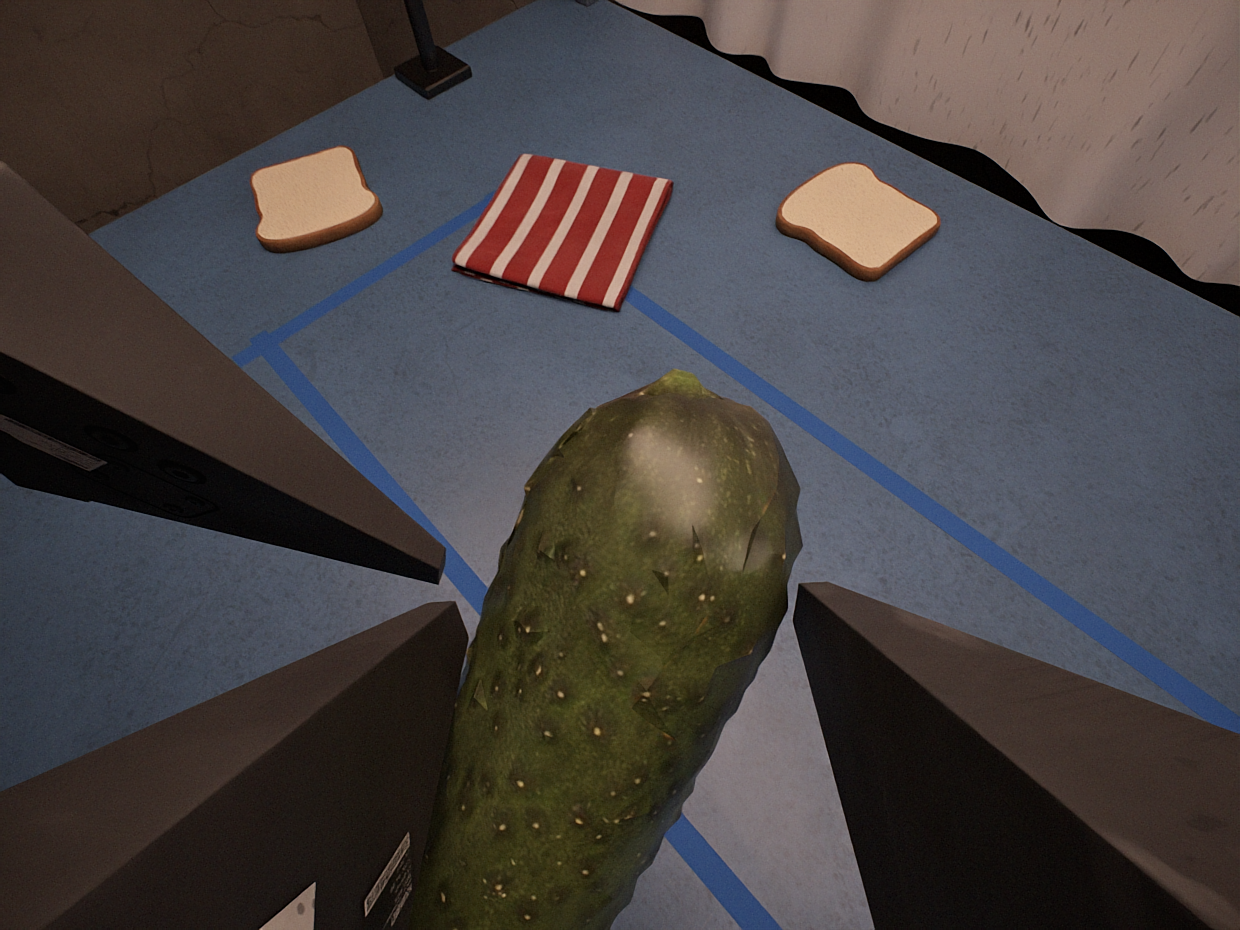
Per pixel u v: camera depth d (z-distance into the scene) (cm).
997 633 39.3
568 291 52.6
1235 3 40.6
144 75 129.1
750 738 36.9
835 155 61.5
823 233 54.6
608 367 50.1
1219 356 48.8
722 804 35.3
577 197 58.5
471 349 51.4
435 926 10.7
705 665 9.3
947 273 53.7
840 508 43.7
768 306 52.6
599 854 10.0
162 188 143.6
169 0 124.7
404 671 9.0
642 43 71.9
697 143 63.1
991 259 54.4
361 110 67.5
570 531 9.5
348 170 60.7
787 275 54.2
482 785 10.2
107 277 9.8
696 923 32.8
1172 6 43.5
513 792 9.9
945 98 58.6
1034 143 56.2
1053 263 53.9
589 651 9.3
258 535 13.5
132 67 127.0
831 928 32.5
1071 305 51.7
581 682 9.3
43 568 43.4
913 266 54.3
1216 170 48.5
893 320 51.5
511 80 69.3
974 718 5.6
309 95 153.3
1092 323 50.7
